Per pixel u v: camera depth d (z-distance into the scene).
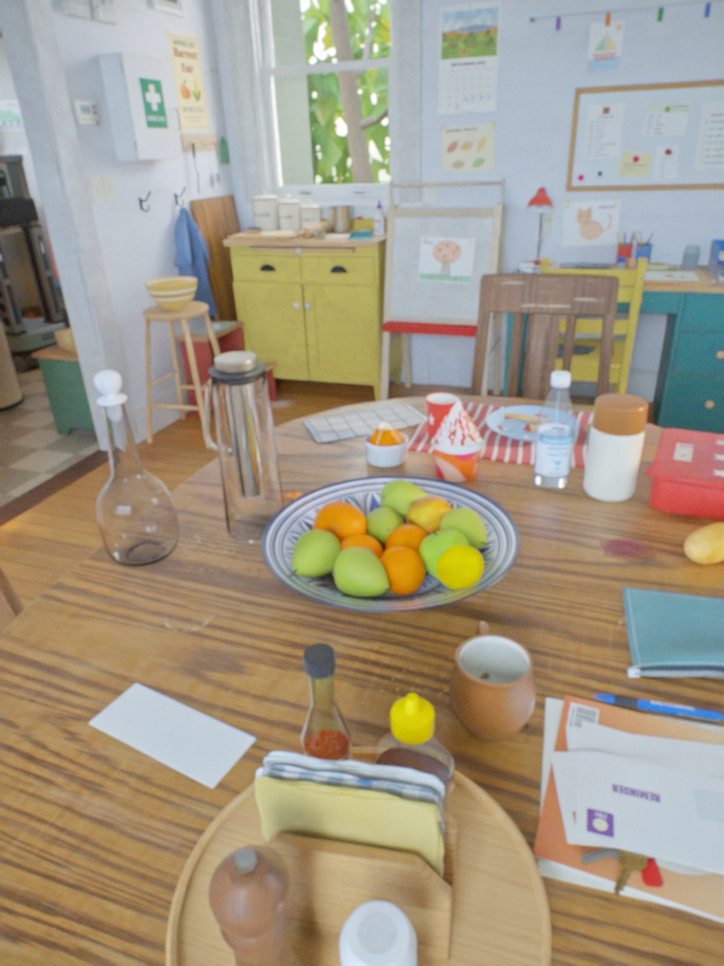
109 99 2.967
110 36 2.948
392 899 0.474
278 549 0.968
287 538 1.003
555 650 0.843
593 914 0.554
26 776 0.698
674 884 0.569
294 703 0.777
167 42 3.305
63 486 3.013
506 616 0.907
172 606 0.952
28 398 4.162
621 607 0.916
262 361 3.901
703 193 3.238
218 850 0.581
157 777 0.691
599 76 3.171
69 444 3.468
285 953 0.430
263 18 3.638
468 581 0.860
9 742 0.739
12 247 5.918
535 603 0.931
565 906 0.561
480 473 1.302
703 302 2.925
